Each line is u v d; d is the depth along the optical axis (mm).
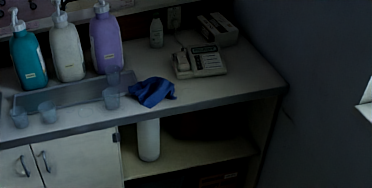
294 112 1393
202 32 1708
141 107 1438
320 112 1227
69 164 1590
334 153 1194
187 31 1786
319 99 1217
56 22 1457
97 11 1445
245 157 1909
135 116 1419
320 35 1136
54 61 1570
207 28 1641
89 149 1537
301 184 1444
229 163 1949
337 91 1115
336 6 1029
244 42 1636
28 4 4844
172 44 1724
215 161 1736
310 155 1341
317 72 1196
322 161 1272
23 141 1451
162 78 1421
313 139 1302
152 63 1639
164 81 1414
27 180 1636
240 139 1796
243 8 1619
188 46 1575
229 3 1720
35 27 1703
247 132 1822
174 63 1570
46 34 1749
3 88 1715
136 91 1457
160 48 1716
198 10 1734
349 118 1085
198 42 1698
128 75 1598
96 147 1533
